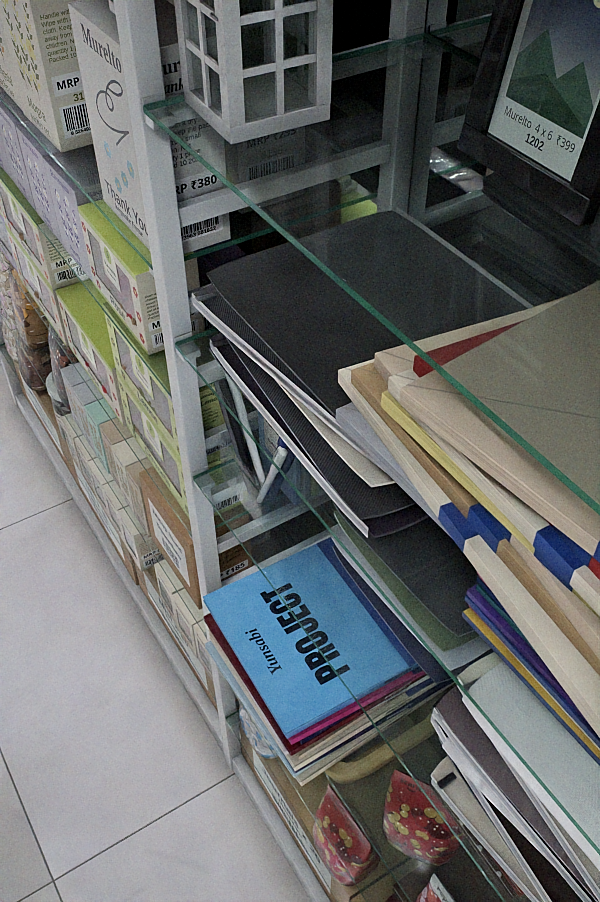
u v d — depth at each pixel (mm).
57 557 1963
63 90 973
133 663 1775
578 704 463
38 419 2212
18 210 1338
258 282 780
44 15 914
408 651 852
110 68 767
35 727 1678
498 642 637
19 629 1832
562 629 483
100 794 1587
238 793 1588
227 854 1513
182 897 1465
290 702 974
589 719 457
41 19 914
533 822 648
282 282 779
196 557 1177
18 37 977
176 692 1729
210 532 1128
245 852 1516
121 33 687
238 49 617
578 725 590
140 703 1713
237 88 636
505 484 475
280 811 1488
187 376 934
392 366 607
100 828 1545
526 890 703
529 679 616
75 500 2053
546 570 483
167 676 1754
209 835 1536
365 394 617
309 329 731
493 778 671
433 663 837
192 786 1597
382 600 885
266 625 1044
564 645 478
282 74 648
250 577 1094
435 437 534
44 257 1308
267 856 1511
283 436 756
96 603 1877
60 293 1344
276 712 966
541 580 490
